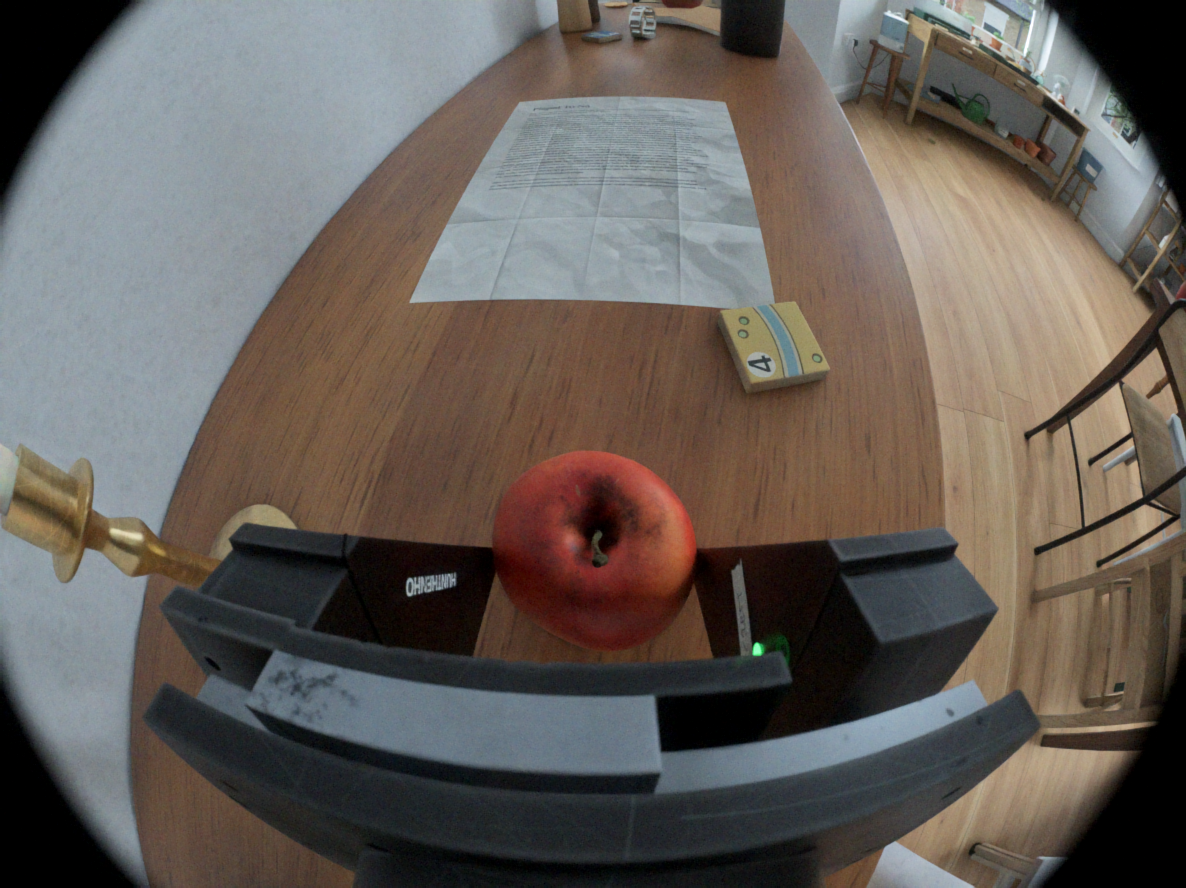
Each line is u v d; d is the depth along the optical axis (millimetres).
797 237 243
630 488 131
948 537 54
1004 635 726
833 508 173
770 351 196
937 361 1085
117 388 159
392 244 275
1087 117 856
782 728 63
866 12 1321
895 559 53
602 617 116
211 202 194
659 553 122
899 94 1947
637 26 433
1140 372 942
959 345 1103
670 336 217
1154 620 261
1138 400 475
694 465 188
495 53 459
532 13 496
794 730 59
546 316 229
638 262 241
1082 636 631
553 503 128
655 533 124
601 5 637
